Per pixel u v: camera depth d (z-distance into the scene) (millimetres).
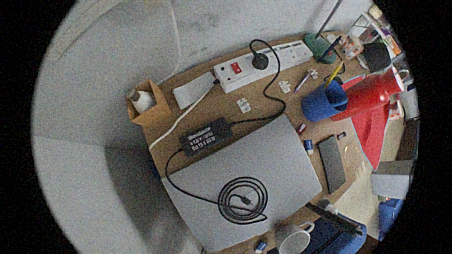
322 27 282
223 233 227
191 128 297
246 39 336
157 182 779
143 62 244
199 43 281
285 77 325
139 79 283
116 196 389
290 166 257
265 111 305
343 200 894
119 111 339
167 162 263
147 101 237
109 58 175
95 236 181
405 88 919
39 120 106
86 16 72
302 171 254
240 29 287
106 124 346
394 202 559
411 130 796
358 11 262
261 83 320
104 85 221
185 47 272
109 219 284
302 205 237
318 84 323
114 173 449
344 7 245
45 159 131
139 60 232
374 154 273
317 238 223
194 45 280
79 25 73
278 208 238
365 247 133
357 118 301
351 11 267
